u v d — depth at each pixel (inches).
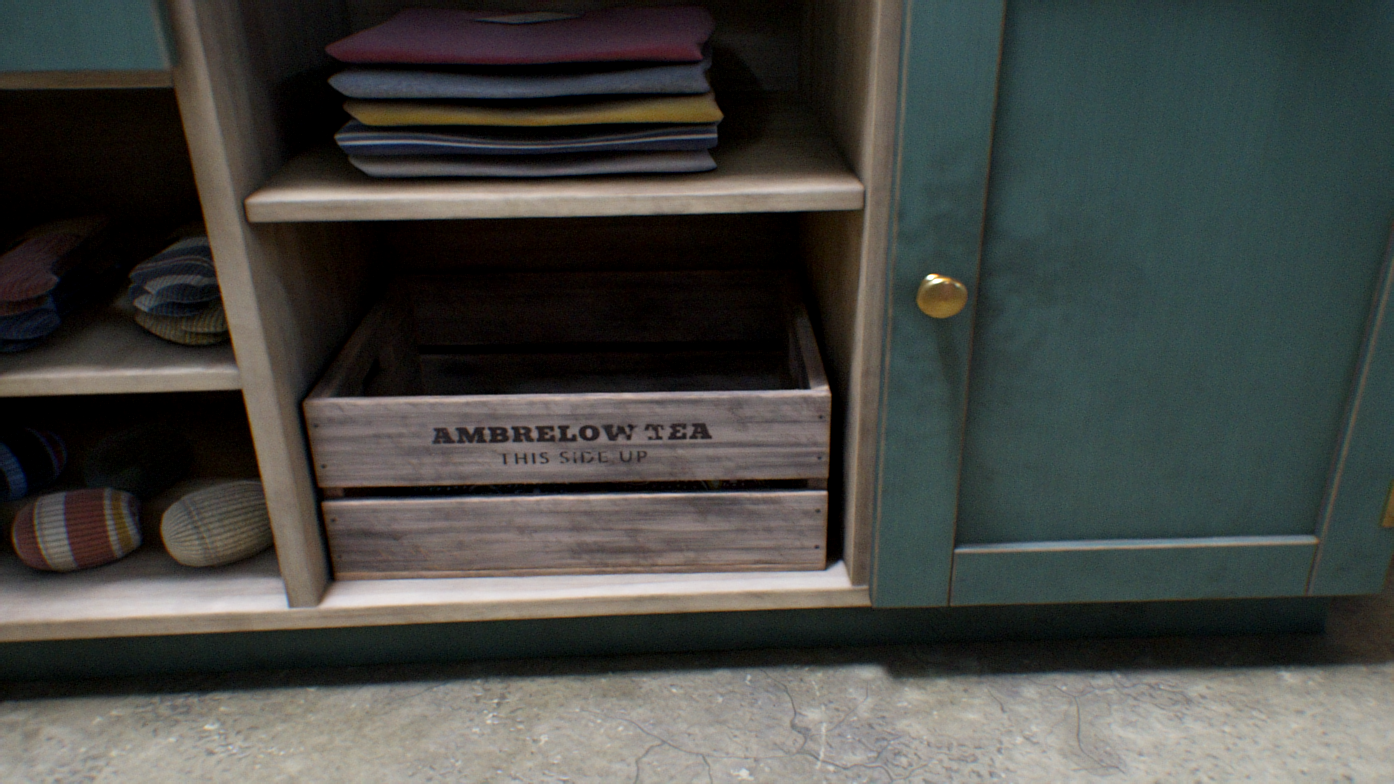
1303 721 35.76
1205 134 29.99
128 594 36.76
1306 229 31.26
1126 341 32.51
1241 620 39.35
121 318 36.63
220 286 31.22
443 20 36.92
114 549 37.81
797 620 38.62
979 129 29.35
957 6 28.00
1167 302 32.04
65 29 27.42
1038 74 29.12
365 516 36.12
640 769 34.12
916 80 28.74
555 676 37.99
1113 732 35.35
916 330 31.74
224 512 37.38
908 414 32.89
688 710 36.40
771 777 33.76
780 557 36.99
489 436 34.92
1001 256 31.23
